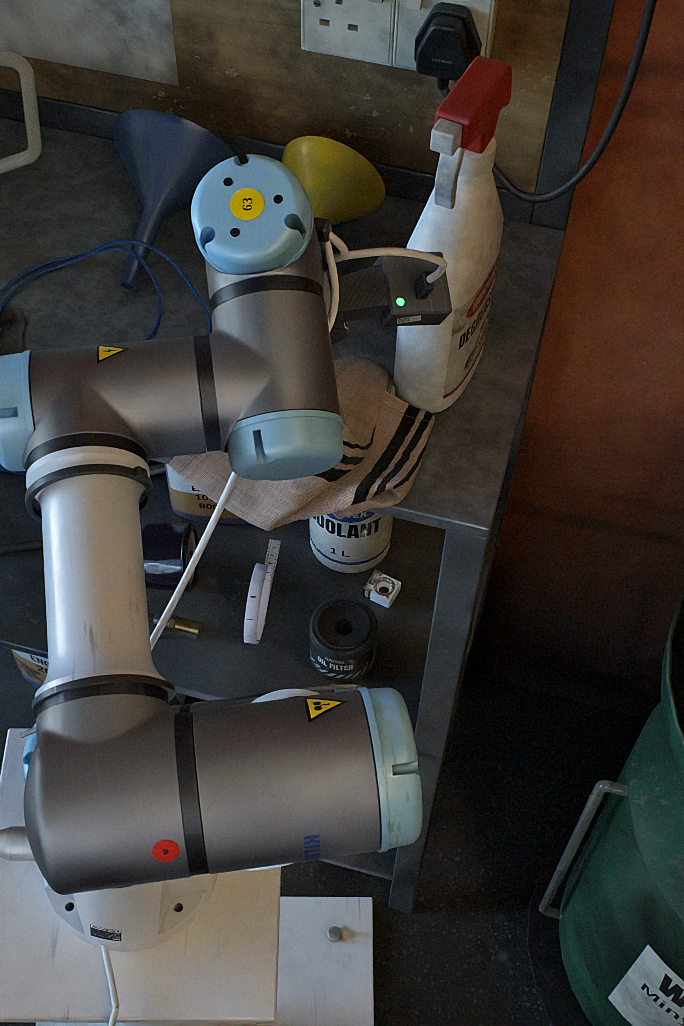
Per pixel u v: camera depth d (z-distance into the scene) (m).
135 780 0.548
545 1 0.934
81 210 1.099
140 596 0.614
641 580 1.548
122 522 0.622
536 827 1.724
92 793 0.545
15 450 0.644
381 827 0.561
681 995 1.207
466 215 0.850
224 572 1.360
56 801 0.543
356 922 1.632
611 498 1.436
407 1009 1.583
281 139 1.105
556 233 1.095
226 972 0.898
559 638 1.707
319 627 1.248
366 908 1.643
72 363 0.646
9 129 1.160
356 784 0.554
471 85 0.787
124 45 1.069
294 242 0.653
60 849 0.542
